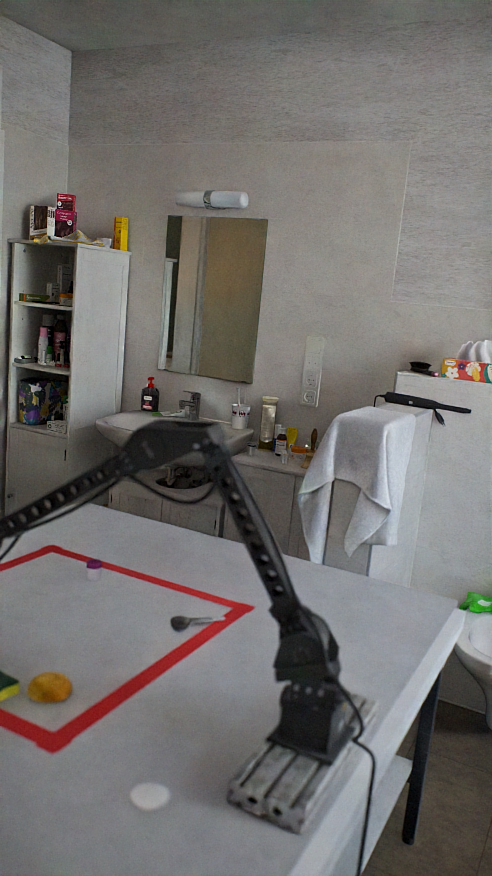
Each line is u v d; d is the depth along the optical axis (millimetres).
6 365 3354
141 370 3437
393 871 1895
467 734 2551
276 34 2924
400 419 2230
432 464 2664
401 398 2625
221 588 1818
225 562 1998
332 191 2893
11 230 3242
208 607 1701
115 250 3250
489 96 2591
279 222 3015
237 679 1393
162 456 1089
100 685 1327
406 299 2823
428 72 2675
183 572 1898
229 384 3226
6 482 3425
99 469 1143
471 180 2656
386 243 2820
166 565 1936
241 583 1862
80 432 3273
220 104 3079
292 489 2813
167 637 1535
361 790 1110
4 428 3410
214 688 1353
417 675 1480
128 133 3309
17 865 904
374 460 2107
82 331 3175
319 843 993
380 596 1863
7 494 3402
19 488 3399
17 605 1618
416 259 2785
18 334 3320
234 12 2744
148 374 3421
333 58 2831
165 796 1044
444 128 2675
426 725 1924
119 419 3225
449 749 2452
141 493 3163
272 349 3106
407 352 2838
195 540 2153
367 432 2139
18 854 921
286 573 1099
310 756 1108
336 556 2263
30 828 967
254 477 2885
